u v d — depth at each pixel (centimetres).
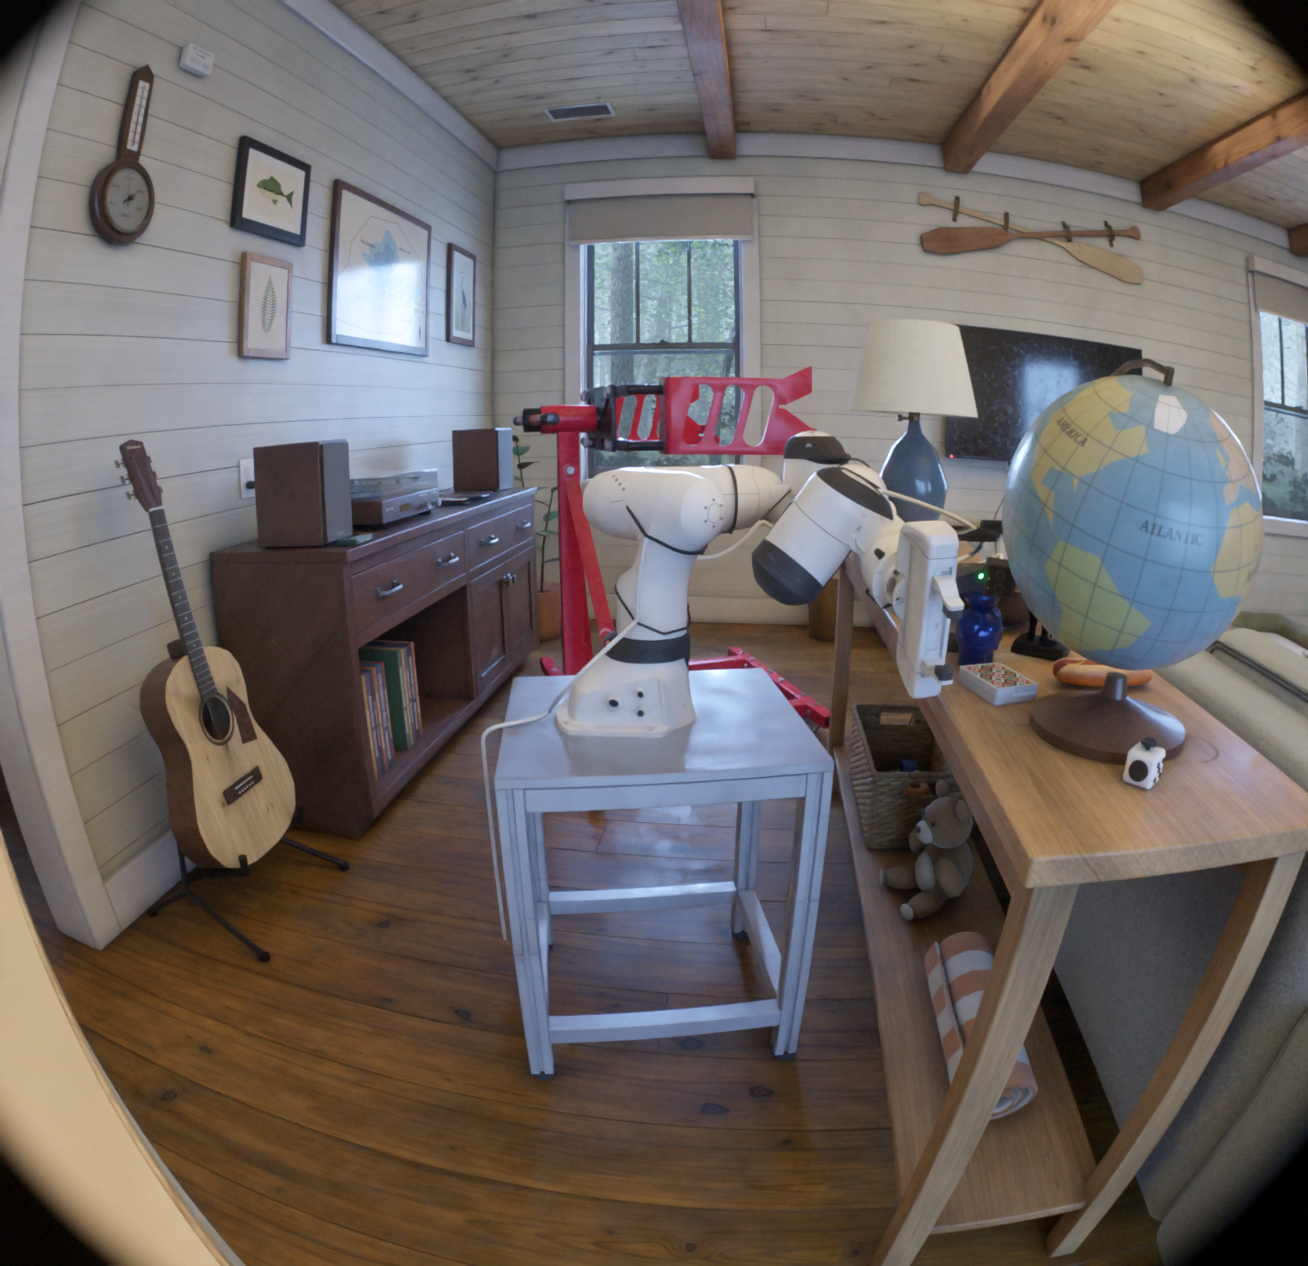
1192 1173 52.8
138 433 153.6
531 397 410.0
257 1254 67.9
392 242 271.8
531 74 277.5
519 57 258.6
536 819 145.7
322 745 190.5
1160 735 64.2
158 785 162.4
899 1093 92.4
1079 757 65.5
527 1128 104.3
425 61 251.3
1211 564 52.0
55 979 19.4
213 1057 108.3
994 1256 69.6
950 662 96.2
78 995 113.1
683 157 366.1
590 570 248.5
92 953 128.0
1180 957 72.2
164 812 163.8
